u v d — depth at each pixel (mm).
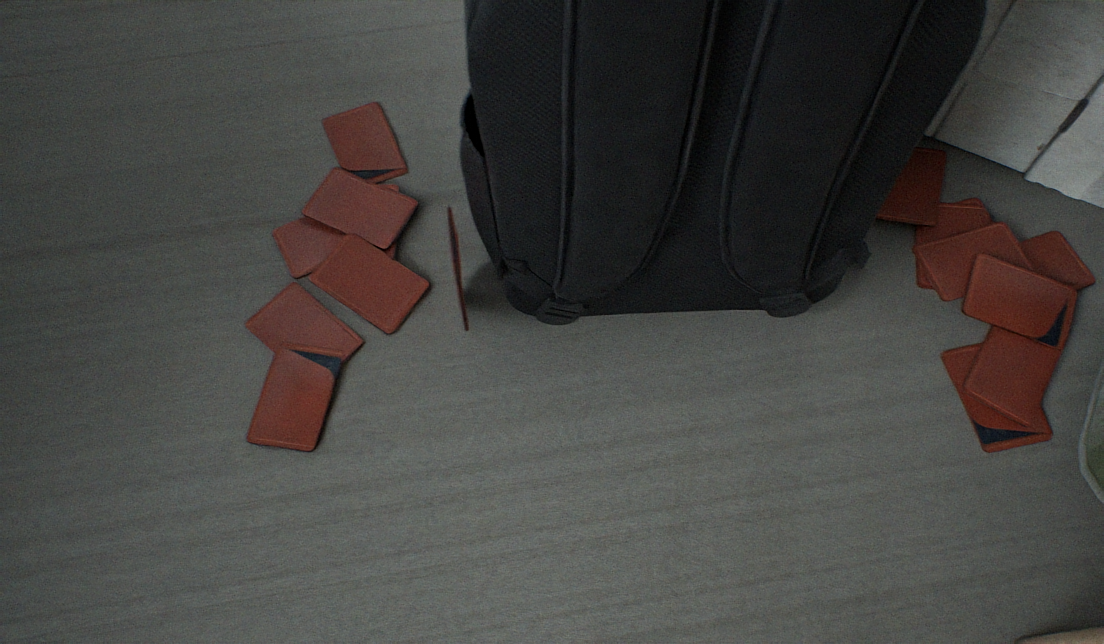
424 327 813
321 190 864
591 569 717
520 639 695
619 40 455
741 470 751
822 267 725
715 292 757
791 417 771
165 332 814
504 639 695
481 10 471
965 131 860
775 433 765
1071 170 836
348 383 790
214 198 877
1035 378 778
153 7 986
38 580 720
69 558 727
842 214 653
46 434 773
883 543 724
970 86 814
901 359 794
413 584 714
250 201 875
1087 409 772
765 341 803
